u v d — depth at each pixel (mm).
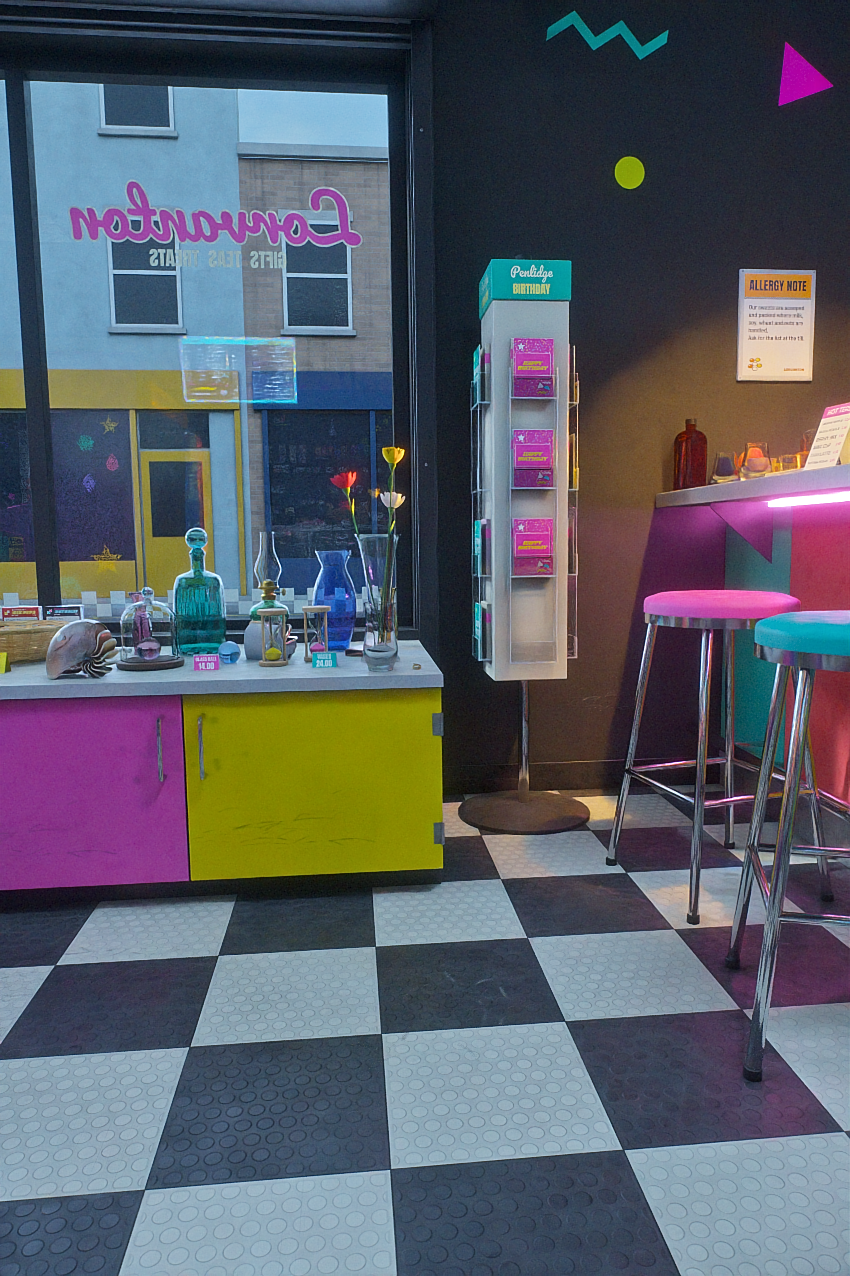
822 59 2537
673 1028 1378
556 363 2245
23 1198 1035
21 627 2241
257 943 1688
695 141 2526
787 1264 929
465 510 2578
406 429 2622
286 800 1843
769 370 2609
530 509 2280
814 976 1536
